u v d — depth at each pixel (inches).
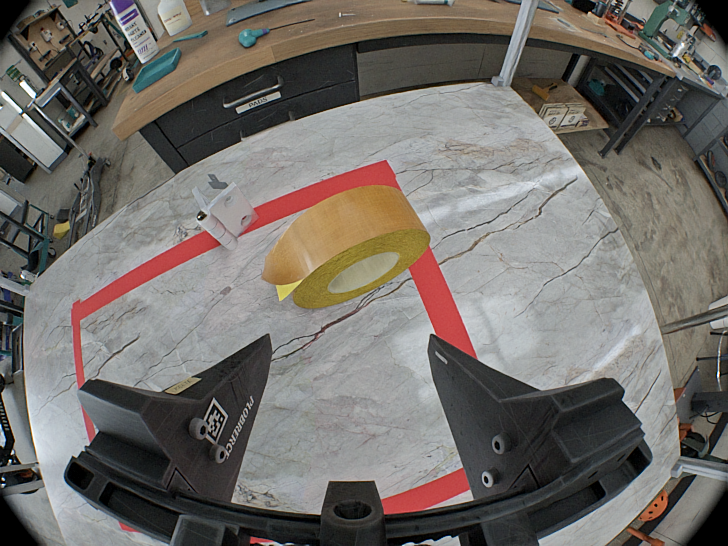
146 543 7.18
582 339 10.83
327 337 11.71
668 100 31.09
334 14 15.95
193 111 17.65
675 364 33.82
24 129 44.27
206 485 2.22
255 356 3.93
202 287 12.72
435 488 9.17
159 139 18.08
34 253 42.74
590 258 12.19
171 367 11.38
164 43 19.18
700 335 34.36
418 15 15.45
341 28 14.97
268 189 14.40
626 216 47.42
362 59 42.67
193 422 2.24
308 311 12.12
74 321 12.34
